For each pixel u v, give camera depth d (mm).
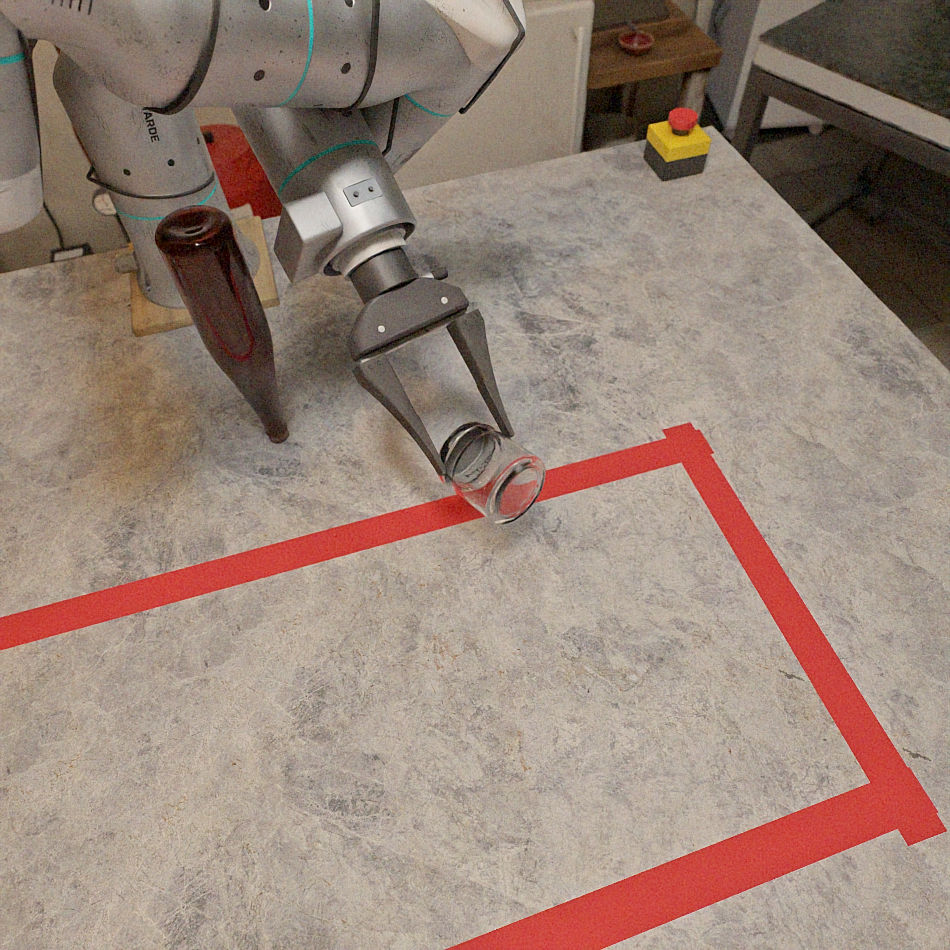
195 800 577
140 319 889
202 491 753
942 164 1325
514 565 692
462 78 582
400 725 606
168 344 883
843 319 874
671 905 525
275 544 713
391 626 659
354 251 596
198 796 578
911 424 777
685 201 1023
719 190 1036
